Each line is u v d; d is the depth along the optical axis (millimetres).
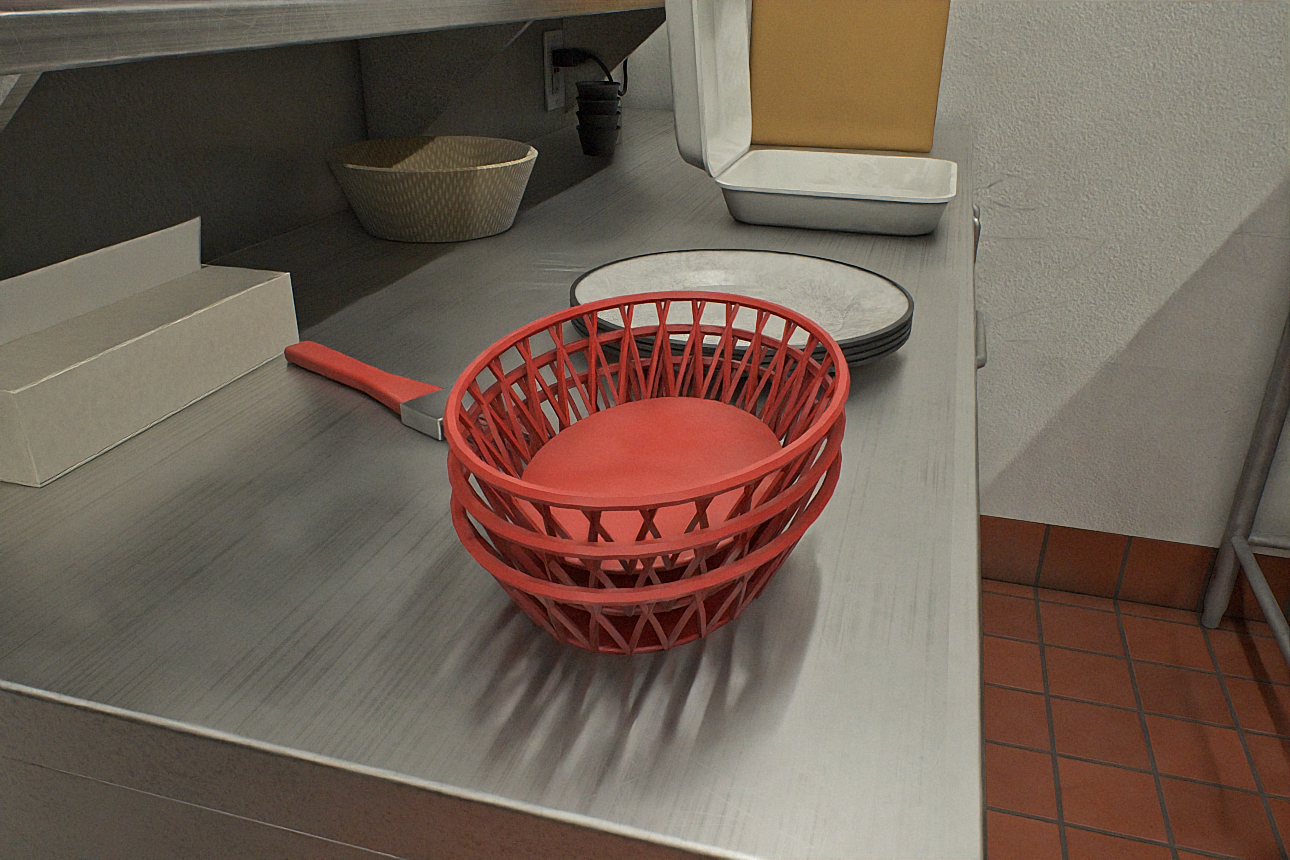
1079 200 1736
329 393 596
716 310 692
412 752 324
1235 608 1956
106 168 747
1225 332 1757
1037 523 1999
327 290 786
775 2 1388
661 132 1577
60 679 355
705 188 1174
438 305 755
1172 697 1746
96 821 370
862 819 301
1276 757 1615
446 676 359
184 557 429
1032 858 1424
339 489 487
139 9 457
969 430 559
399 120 1056
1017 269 1812
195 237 642
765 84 1435
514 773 316
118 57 449
